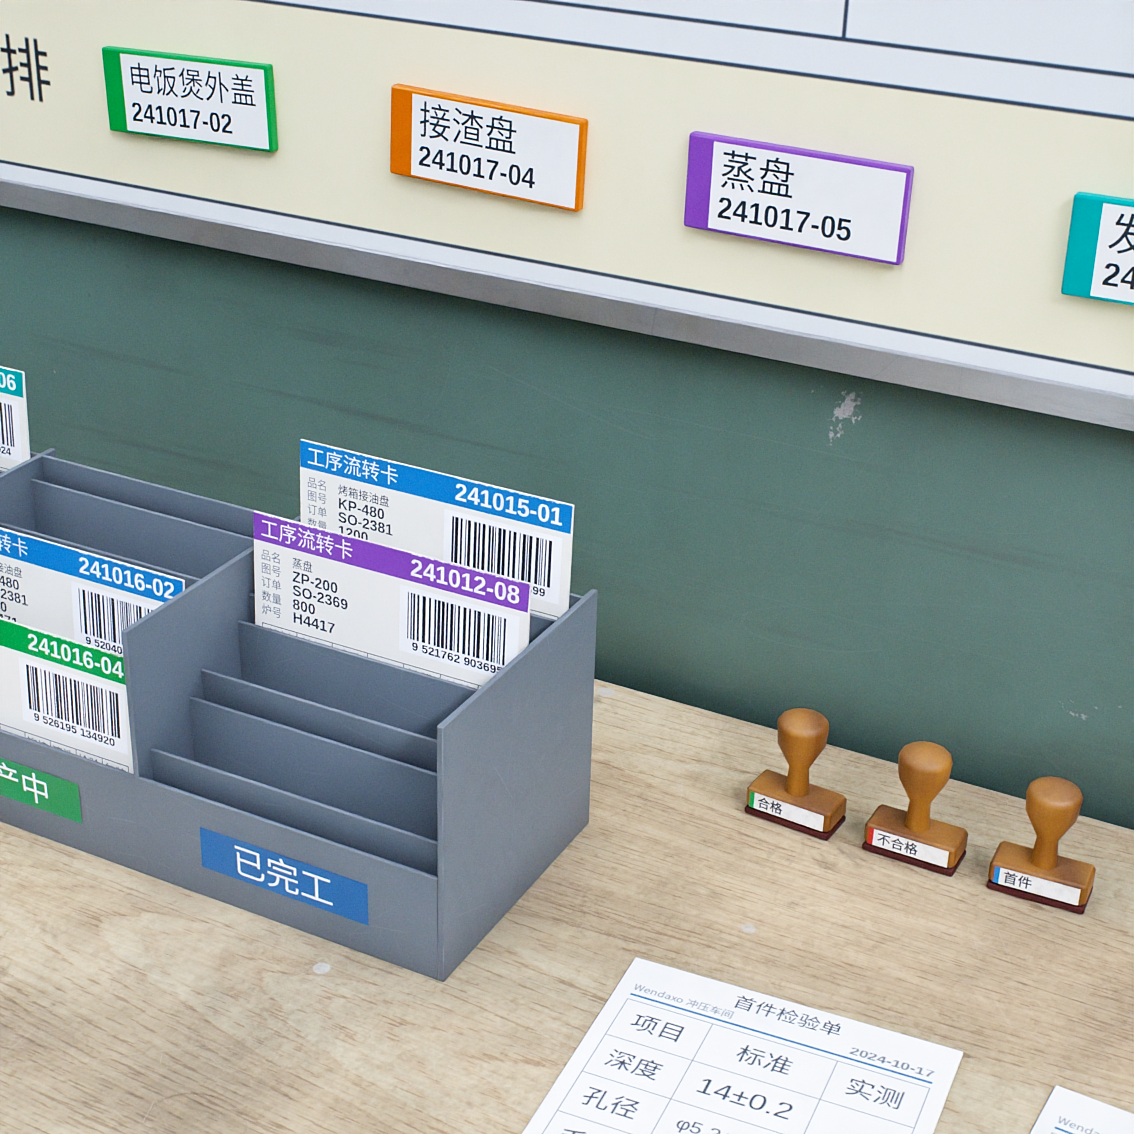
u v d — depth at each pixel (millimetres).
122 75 1065
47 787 923
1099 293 862
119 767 905
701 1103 785
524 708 861
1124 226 845
